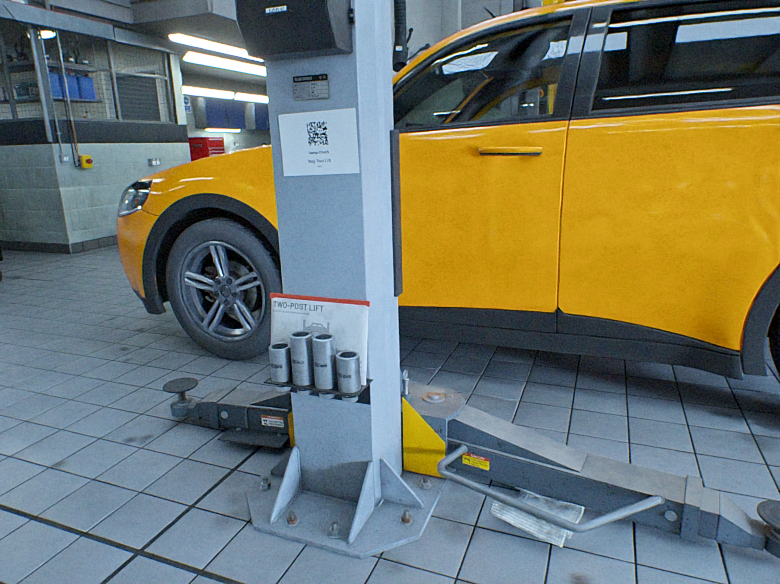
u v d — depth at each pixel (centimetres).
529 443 155.7
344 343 138.3
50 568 134.8
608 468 147.7
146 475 172.7
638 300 189.4
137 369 258.1
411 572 130.3
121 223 275.5
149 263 265.2
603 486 142.3
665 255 181.5
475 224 202.0
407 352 269.9
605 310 194.9
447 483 164.3
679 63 290.4
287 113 131.9
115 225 617.6
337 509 151.3
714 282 177.5
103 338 303.2
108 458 183.1
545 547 137.2
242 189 235.7
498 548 137.3
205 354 274.8
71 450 188.7
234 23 631.7
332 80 125.5
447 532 143.4
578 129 184.2
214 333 264.1
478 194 199.1
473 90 333.7
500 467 157.2
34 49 511.7
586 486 144.7
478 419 164.3
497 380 234.9
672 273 182.6
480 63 215.4
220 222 246.5
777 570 127.8
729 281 175.1
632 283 188.8
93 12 573.8
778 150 162.2
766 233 167.5
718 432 188.4
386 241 143.5
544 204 191.0
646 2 183.2
